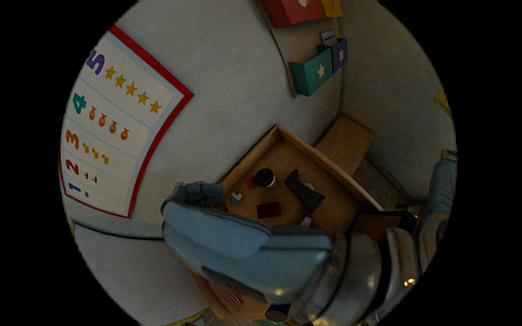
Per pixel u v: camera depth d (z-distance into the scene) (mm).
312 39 263
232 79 266
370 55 248
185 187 109
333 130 865
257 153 492
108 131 109
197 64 187
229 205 512
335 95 671
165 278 271
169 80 165
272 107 421
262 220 420
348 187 298
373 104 499
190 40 133
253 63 262
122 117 128
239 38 187
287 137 454
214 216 54
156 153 252
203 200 154
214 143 371
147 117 179
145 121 180
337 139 823
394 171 621
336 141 823
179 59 152
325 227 312
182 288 289
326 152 835
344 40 248
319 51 310
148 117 181
